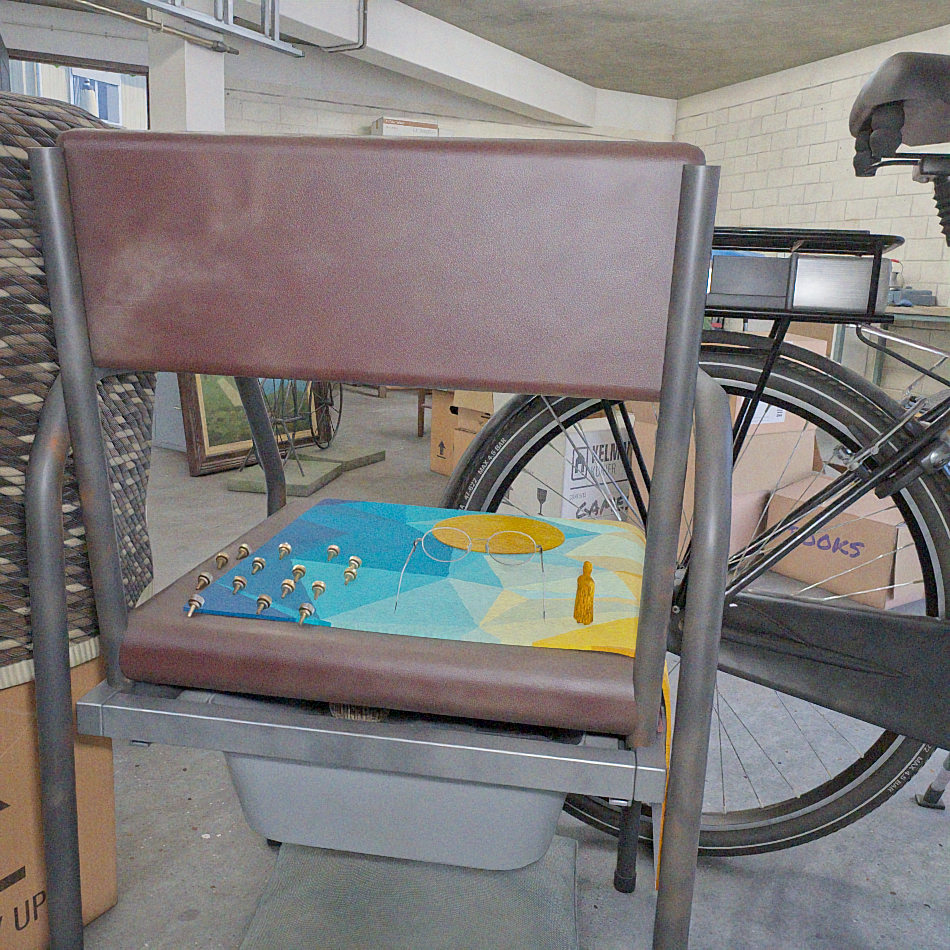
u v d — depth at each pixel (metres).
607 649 0.675
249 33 3.864
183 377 3.278
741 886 1.173
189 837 1.223
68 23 5.304
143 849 1.193
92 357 0.628
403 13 4.884
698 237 0.523
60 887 0.696
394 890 0.933
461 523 0.999
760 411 2.423
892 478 1.055
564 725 0.660
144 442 1.035
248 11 4.160
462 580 0.817
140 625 0.700
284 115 5.898
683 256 0.530
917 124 1.061
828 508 1.073
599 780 0.632
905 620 1.068
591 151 0.534
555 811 0.759
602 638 0.693
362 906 0.914
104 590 0.676
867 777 1.148
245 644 0.685
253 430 1.044
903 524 2.386
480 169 0.545
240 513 2.862
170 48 3.801
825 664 1.101
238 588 0.760
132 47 5.464
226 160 0.566
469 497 1.223
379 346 0.593
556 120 6.573
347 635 0.689
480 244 0.560
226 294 0.596
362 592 0.774
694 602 0.582
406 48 4.946
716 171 0.512
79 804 1.016
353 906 0.916
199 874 1.149
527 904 0.937
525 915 0.922
